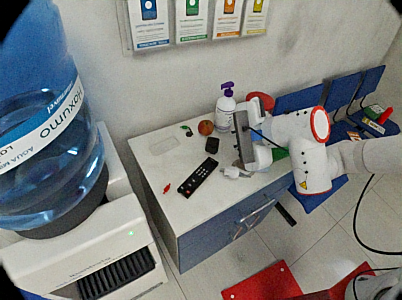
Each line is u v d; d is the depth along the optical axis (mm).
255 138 485
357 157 412
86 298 579
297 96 1067
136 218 400
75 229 369
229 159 738
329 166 433
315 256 1313
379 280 428
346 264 1288
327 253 1332
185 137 784
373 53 1495
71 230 366
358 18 1026
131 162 864
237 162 733
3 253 311
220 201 626
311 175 428
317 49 1028
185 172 680
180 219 576
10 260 307
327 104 1333
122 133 730
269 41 805
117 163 477
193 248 781
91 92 563
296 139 431
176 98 755
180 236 577
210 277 1177
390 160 349
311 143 419
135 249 491
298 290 1156
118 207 409
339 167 445
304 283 1196
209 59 712
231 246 1309
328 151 457
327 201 1606
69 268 376
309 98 1150
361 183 1766
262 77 947
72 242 353
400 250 1368
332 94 1293
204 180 662
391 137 360
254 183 683
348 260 1307
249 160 473
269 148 564
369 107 1732
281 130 456
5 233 359
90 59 499
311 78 1213
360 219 1526
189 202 612
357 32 1128
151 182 642
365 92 1648
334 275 1237
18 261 311
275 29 774
